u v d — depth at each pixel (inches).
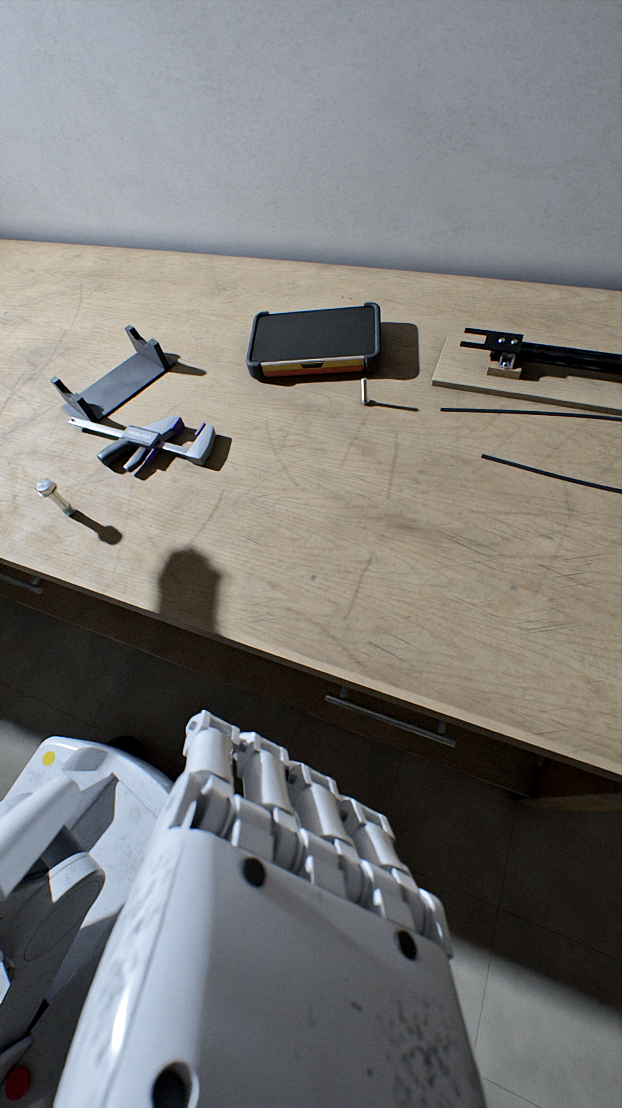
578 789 31.08
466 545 22.77
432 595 21.72
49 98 33.84
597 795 28.40
